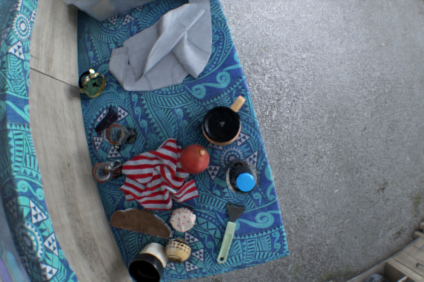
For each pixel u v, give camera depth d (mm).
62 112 507
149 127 612
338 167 1442
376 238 1419
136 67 613
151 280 498
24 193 268
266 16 1480
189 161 536
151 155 581
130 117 612
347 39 1473
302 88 1461
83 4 629
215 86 615
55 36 489
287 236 1428
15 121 278
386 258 1411
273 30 1476
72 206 458
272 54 1470
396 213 1425
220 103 612
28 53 320
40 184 315
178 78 613
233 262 598
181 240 564
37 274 246
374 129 1450
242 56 1470
